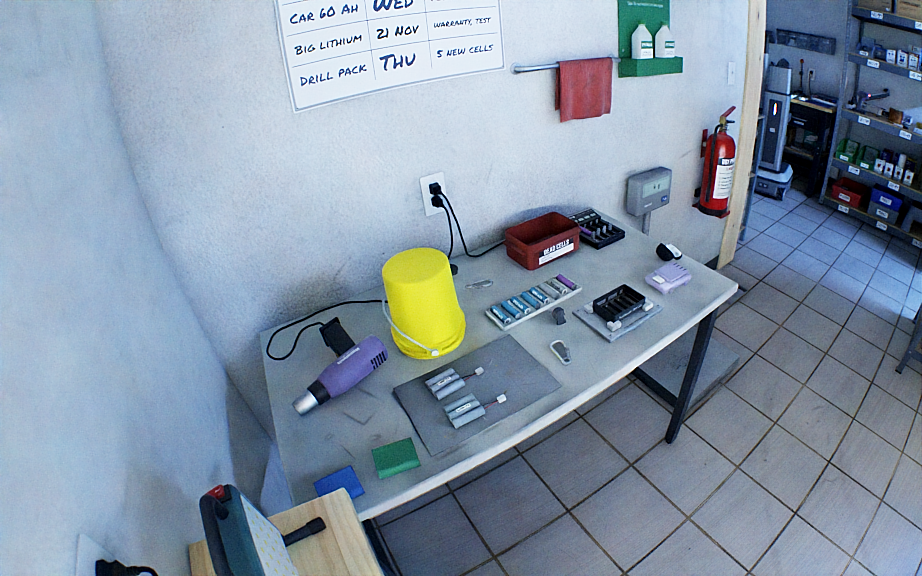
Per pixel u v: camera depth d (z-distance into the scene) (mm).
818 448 1265
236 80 768
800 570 881
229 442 787
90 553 195
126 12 551
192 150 769
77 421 285
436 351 897
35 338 254
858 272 2201
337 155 979
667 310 998
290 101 860
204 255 872
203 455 613
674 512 1194
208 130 775
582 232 1320
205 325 932
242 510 315
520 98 1199
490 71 1106
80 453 266
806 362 1664
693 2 1424
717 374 1614
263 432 1118
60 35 365
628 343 914
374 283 1183
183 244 831
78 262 396
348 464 682
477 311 1059
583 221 1357
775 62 3484
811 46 2985
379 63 936
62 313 325
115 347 444
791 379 1599
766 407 1501
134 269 601
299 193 961
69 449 249
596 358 885
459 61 1045
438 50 1002
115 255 530
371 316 1067
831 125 3133
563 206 1472
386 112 1004
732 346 1845
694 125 1724
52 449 220
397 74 972
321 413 788
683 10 1411
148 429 453
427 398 818
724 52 1656
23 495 149
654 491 1280
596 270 1176
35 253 289
